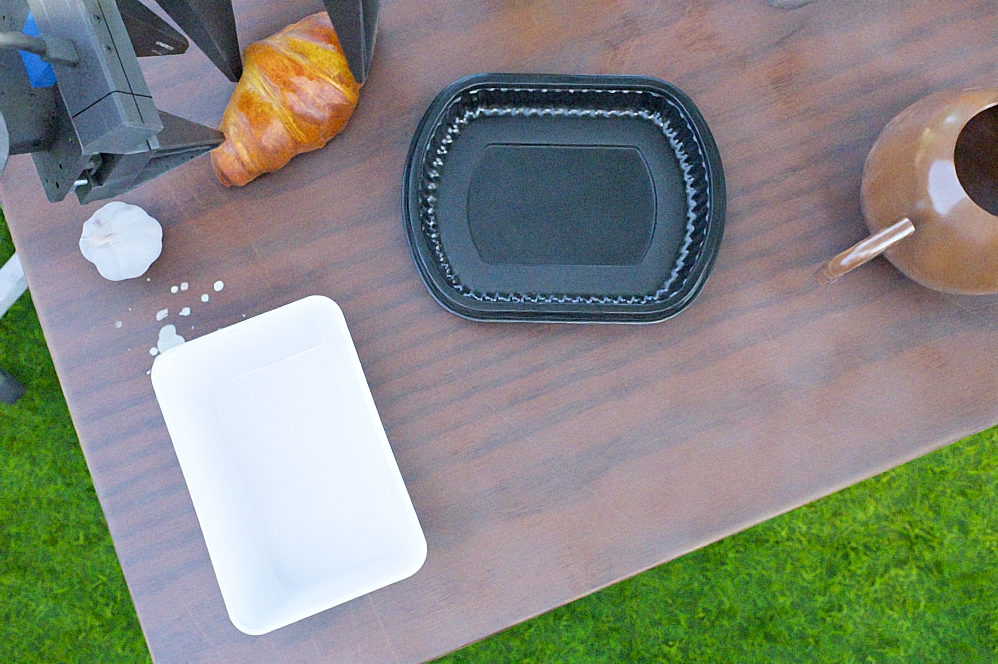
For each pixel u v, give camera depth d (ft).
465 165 2.225
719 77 2.274
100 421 2.138
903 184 1.956
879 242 1.902
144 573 2.085
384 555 2.077
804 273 2.199
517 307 2.079
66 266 2.195
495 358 2.164
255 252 2.202
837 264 1.926
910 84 2.273
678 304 2.106
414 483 2.119
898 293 2.192
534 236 2.207
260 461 2.121
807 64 2.281
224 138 1.995
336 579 2.020
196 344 1.938
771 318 2.181
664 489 2.119
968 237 1.894
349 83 2.181
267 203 2.220
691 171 2.219
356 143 2.245
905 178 1.951
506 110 2.247
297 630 2.067
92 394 2.148
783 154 2.244
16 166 2.232
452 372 2.159
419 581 2.085
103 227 2.048
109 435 2.133
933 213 1.912
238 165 2.160
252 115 2.123
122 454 2.126
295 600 1.969
